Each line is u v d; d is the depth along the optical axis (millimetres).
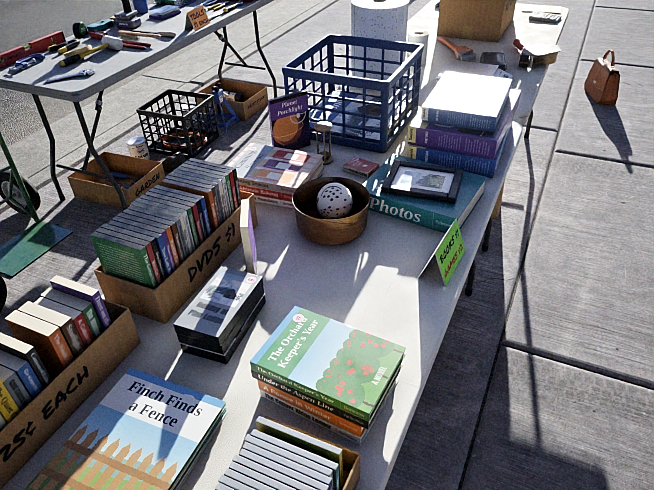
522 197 2848
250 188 1535
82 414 1013
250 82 4225
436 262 1323
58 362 983
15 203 2770
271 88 4108
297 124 1745
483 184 1524
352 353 983
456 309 2222
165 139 3442
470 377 1953
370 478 897
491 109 1589
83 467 892
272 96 3988
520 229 2631
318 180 1468
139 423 954
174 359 1110
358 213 1333
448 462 1700
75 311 993
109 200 2890
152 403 986
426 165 1546
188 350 1113
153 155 3336
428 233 1415
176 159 3103
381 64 1959
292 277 1296
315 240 1374
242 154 1632
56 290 1040
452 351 2049
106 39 2631
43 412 945
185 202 1209
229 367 1089
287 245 1394
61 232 2722
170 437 930
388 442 948
